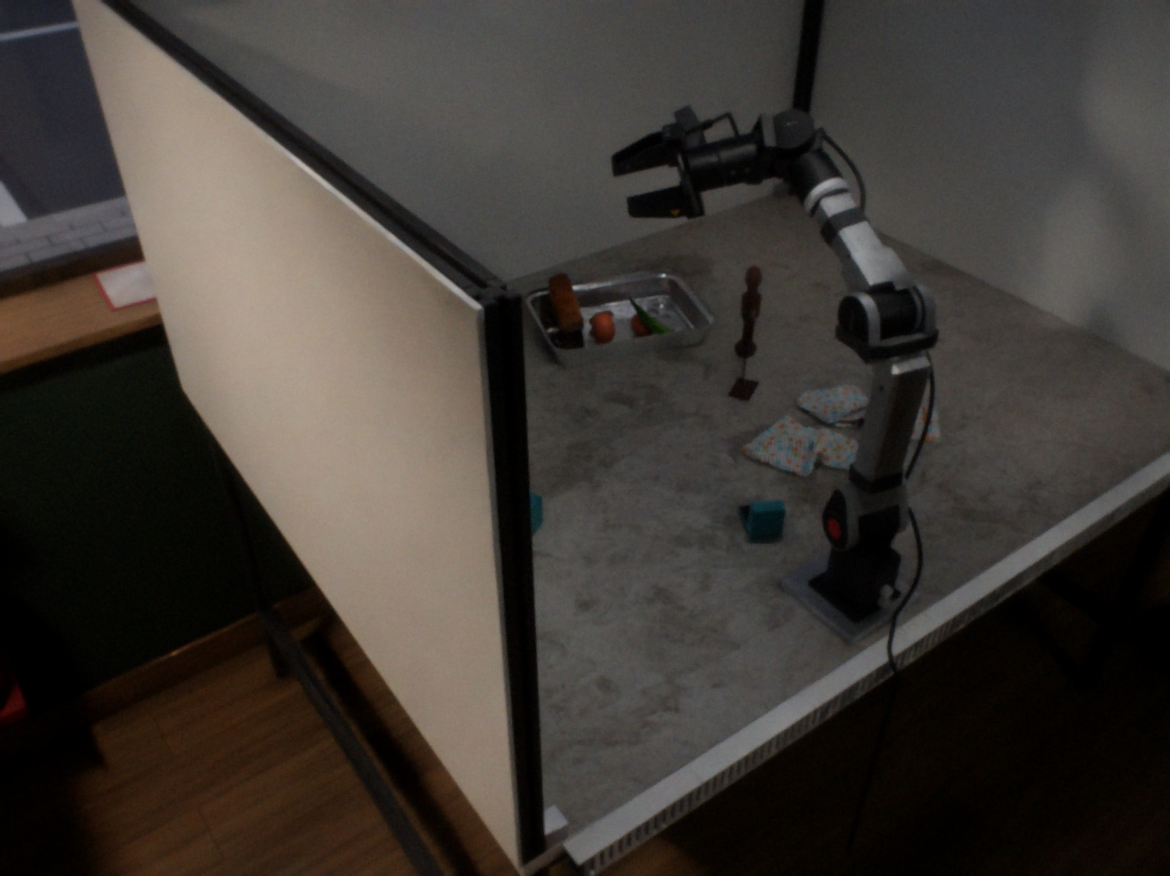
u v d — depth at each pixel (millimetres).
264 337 1160
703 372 1827
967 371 1831
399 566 1034
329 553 1281
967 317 1981
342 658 2274
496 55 1815
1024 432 1687
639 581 1414
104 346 1754
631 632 1340
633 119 2070
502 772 994
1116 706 2169
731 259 2169
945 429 1693
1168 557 2530
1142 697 2187
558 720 1229
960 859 1892
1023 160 1922
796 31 2210
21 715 1799
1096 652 2143
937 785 2017
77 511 1878
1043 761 2061
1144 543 1954
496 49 1809
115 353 1772
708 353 1876
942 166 2077
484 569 828
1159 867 1877
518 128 1919
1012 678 2230
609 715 1235
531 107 1913
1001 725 2131
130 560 2000
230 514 1953
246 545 1989
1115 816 1961
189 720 2139
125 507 1935
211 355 1457
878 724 2134
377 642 1237
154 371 1833
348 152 1743
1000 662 2265
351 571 1217
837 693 1265
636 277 2013
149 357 1814
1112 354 1877
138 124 1315
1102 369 1837
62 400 1756
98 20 1294
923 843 1918
